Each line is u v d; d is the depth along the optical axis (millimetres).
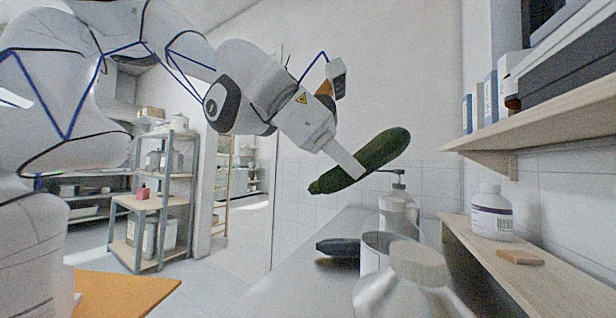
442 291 124
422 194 831
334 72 226
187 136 1850
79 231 2290
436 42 848
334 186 226
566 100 151
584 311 187
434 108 833
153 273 1520
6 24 1955
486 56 587
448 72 815
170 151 1619
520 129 224
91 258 1704
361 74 1027
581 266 284
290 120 213
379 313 125
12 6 1710
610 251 247
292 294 314
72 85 302
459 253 491
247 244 2114
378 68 980
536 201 375
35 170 265
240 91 273
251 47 277
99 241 2046
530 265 275
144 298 348
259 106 225
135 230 1774
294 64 1292
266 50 1457
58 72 292
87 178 2609
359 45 1046
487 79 349
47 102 269
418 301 119
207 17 1750
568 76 158
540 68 185
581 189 286
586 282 237
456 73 800
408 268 128
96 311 315
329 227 653
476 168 646
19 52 269
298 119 211
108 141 300
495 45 554
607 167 251
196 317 1115
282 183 1266
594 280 242
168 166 1606
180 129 1779
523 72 218
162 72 2550
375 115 970
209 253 1860
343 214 831
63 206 292
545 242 352
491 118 333
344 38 1100
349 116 1046
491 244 347
